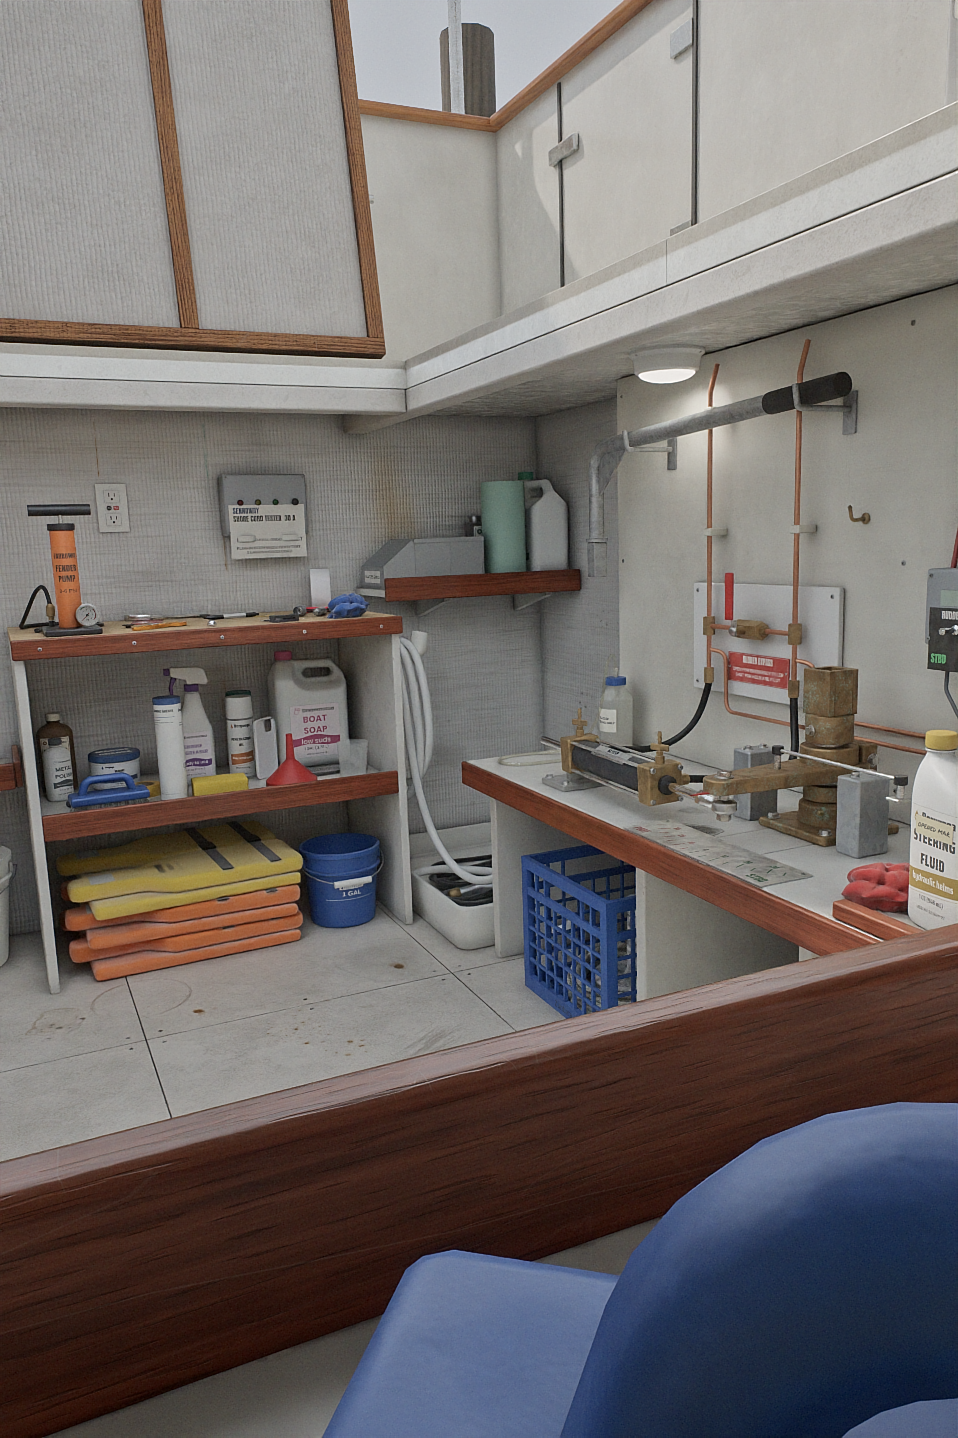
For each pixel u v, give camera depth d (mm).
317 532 2780
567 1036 186
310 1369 160
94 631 2194
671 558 2183
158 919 2358
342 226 2297
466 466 2929
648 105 2478
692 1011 195
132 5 2132
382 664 2528
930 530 1581
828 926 1282
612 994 1897
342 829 2930
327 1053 1943
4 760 2508
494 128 3133
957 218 1022
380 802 2651
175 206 2142
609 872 2245
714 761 2121
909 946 221
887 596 1669
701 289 1379
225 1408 153
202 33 2187
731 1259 70
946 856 1195
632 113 2537
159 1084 1855
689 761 2195
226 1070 1895
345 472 2788
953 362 1515
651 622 2273
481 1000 2149
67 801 2369
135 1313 155
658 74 2432
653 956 1799
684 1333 71
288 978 2284
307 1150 163
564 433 2861
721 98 2247
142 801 2317
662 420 2162
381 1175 169
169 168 2140
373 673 2596
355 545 2828
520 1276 113
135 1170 153
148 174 2134
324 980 2266
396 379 2329
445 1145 173
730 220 1315
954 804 1178
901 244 1090
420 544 2691
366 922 2602
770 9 2093
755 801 1729
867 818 1514
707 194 2318
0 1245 145
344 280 2295
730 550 2007
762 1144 77
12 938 2582
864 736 1744
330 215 2287
